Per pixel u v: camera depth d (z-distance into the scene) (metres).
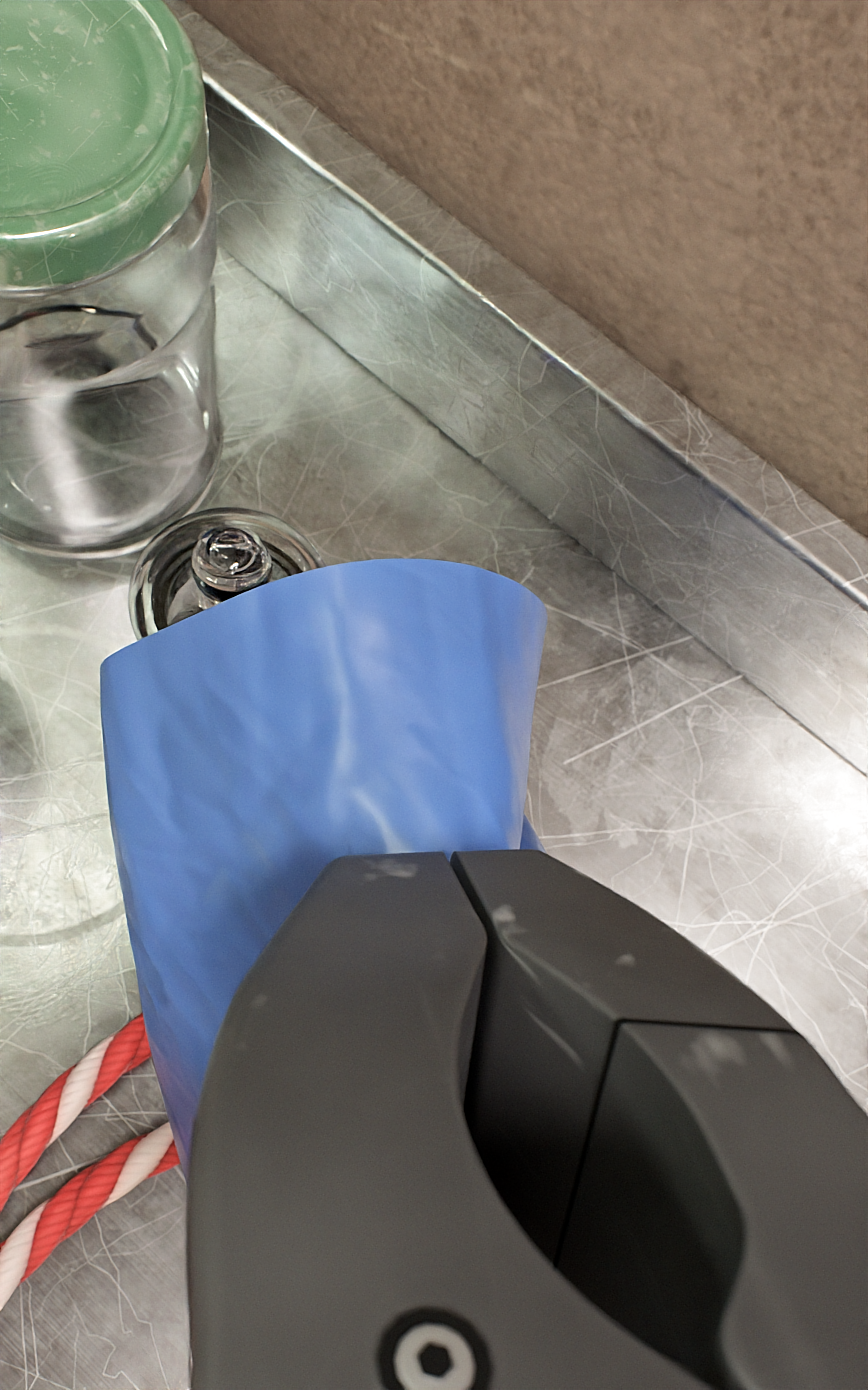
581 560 0.352
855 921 0.324
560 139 0.297
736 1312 0.085
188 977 0.213
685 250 0.295
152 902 0.216
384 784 0.173
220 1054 0.107
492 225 0.336
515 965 0.127
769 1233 0.091
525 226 0.327
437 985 0.118
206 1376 0.079
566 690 0.338
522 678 0.194
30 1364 0.270
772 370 0.303
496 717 0.182
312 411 0.360
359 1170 0.094
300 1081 0.103
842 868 0.329
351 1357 0.080
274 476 0.351
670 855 0.325
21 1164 0.275
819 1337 0.084
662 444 0.297
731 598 0.322
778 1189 0.095
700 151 0.272
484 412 0.339
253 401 0.359
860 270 0.265
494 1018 0.135
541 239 0.327
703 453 0.297
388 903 0.135
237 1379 0.079
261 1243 0.088
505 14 0.282
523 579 0.348
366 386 0.365
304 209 0.330
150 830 0.212
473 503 0.355
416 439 0.360
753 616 0.321
